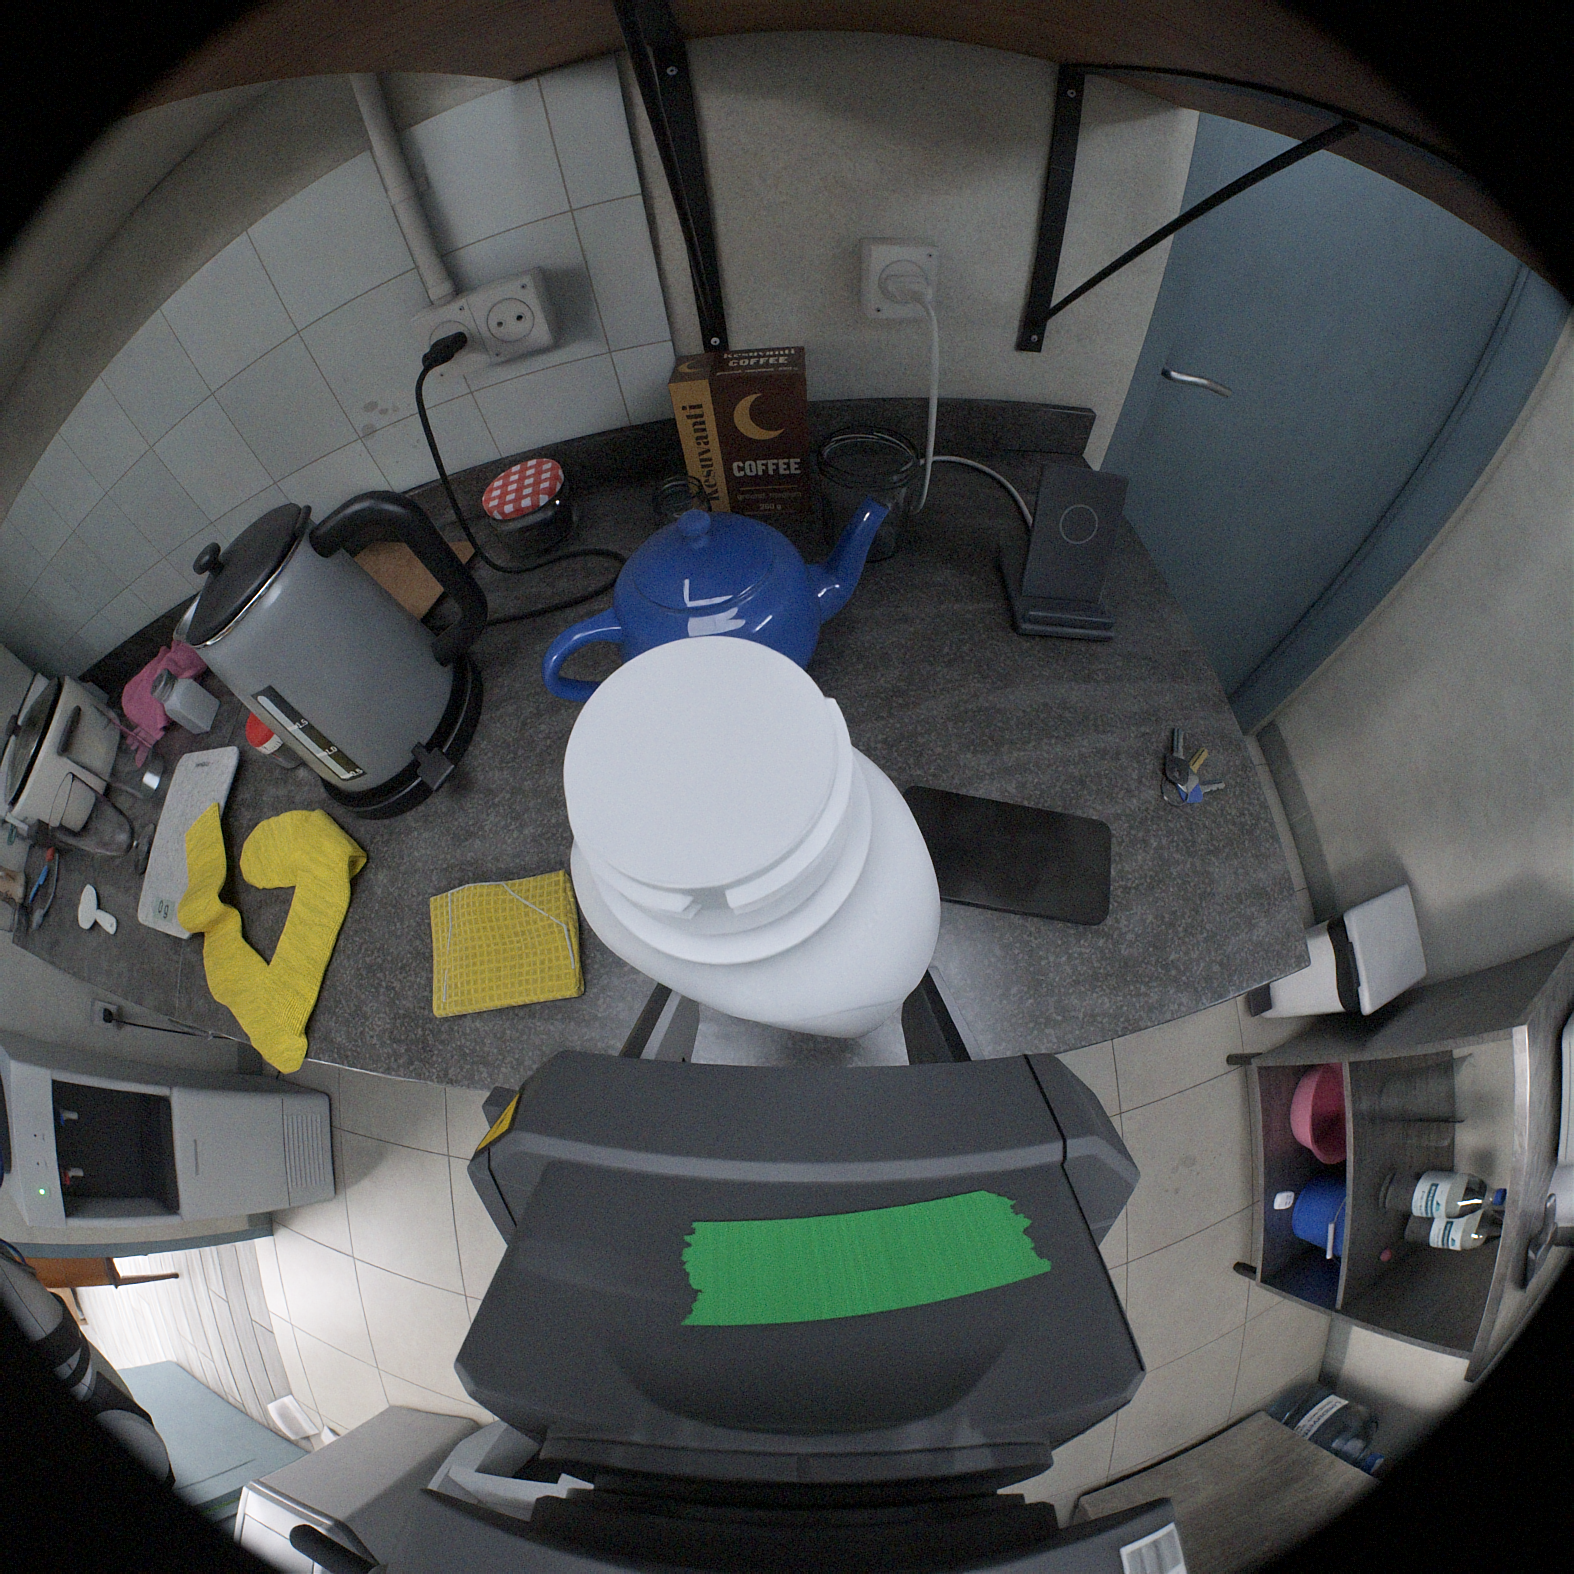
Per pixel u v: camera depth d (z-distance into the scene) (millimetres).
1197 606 956
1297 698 1112
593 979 331
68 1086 345
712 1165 67
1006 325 404
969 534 471
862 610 438
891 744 385
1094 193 255
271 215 171
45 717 324
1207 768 355
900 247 317
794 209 307
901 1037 303
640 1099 79
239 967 331
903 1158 67
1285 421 516
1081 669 400
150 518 380
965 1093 79
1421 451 444
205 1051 896
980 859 336
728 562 298
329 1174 933
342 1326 736
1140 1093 966
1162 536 787
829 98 210
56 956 343
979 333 416
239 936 341
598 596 470
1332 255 241
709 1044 310
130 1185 392
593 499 537
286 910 363
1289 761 1165
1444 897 605
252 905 366
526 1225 55
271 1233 841
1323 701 1010
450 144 191
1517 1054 190
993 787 365
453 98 154
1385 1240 360
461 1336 780
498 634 463
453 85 143
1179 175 207
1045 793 360
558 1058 88
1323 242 232
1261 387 478
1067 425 493
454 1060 310
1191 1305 680
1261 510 694
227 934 342
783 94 207
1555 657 272
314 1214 900
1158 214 254
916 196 291
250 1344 604
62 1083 332
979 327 410
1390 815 794
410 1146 1017
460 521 410
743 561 301
